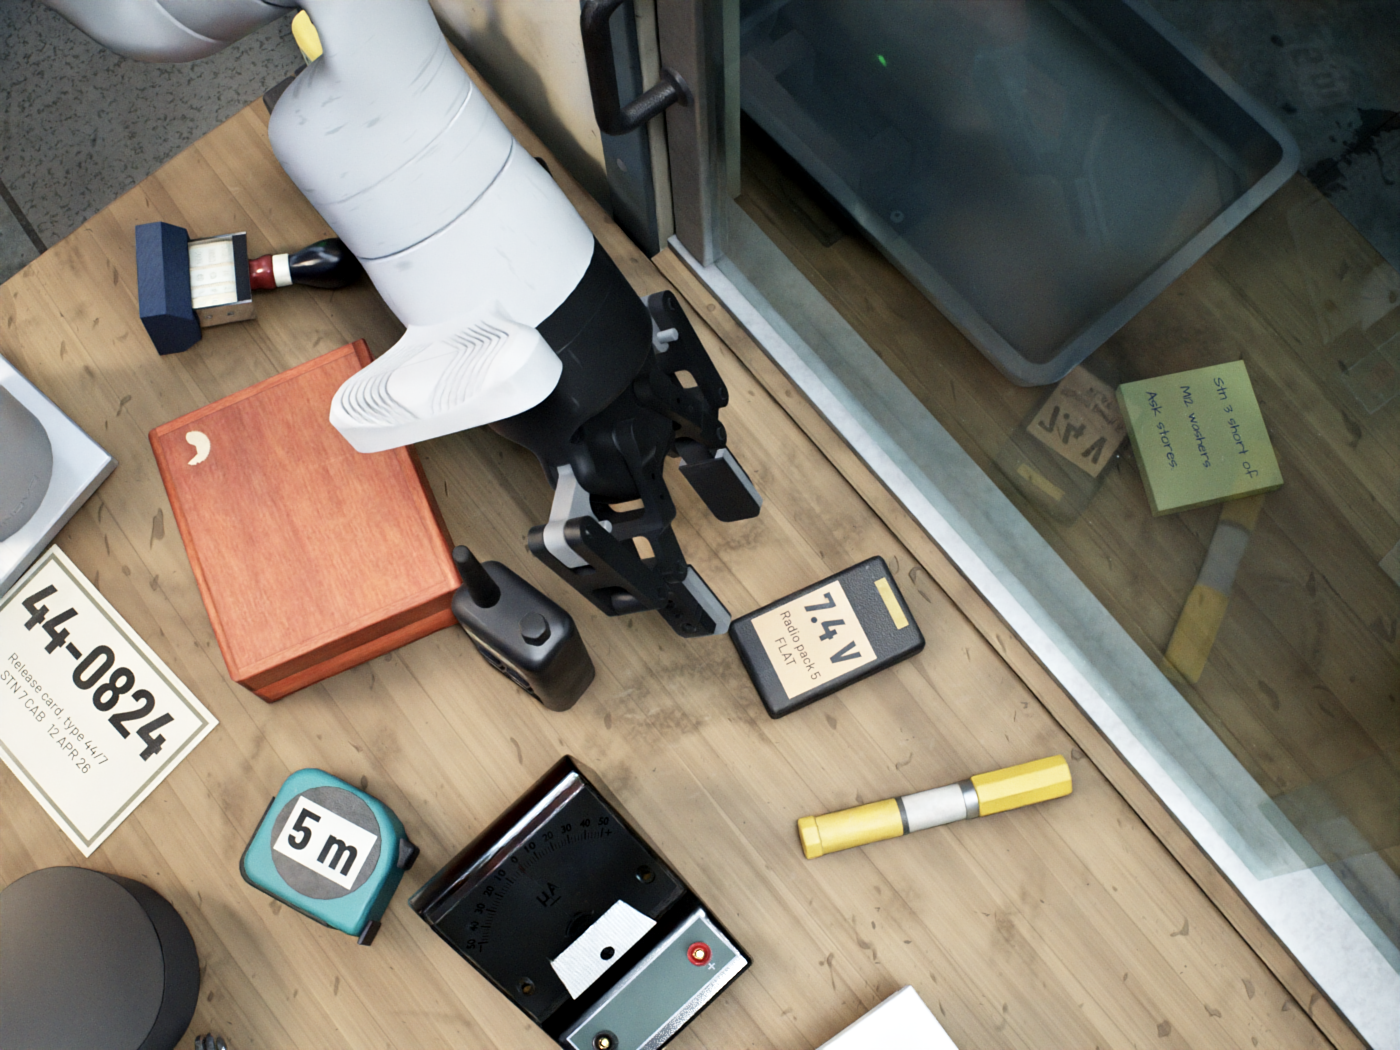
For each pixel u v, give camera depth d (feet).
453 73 1.686
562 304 1.811
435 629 2.755
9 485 2.684
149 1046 2.438
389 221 1.700
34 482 2.763
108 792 2.706
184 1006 2.526
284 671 2.611
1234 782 2.648
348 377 2.710
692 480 2.252
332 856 2.548
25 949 2.443
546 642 2.391
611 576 1.946
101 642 2.784
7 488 2.683
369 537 2.627
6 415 2.639
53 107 6.588
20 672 2.770
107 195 6.449
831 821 2.613
